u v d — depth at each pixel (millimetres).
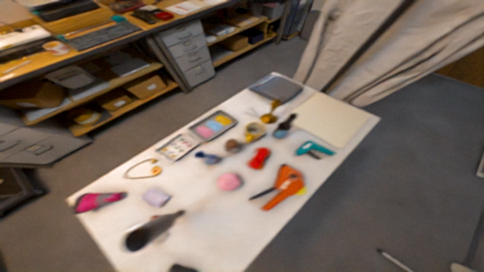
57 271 997
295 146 618
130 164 587
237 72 1982
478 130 1501
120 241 463
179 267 420
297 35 2419
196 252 447
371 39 470
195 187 541
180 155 575
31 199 1224
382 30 438
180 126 1564
